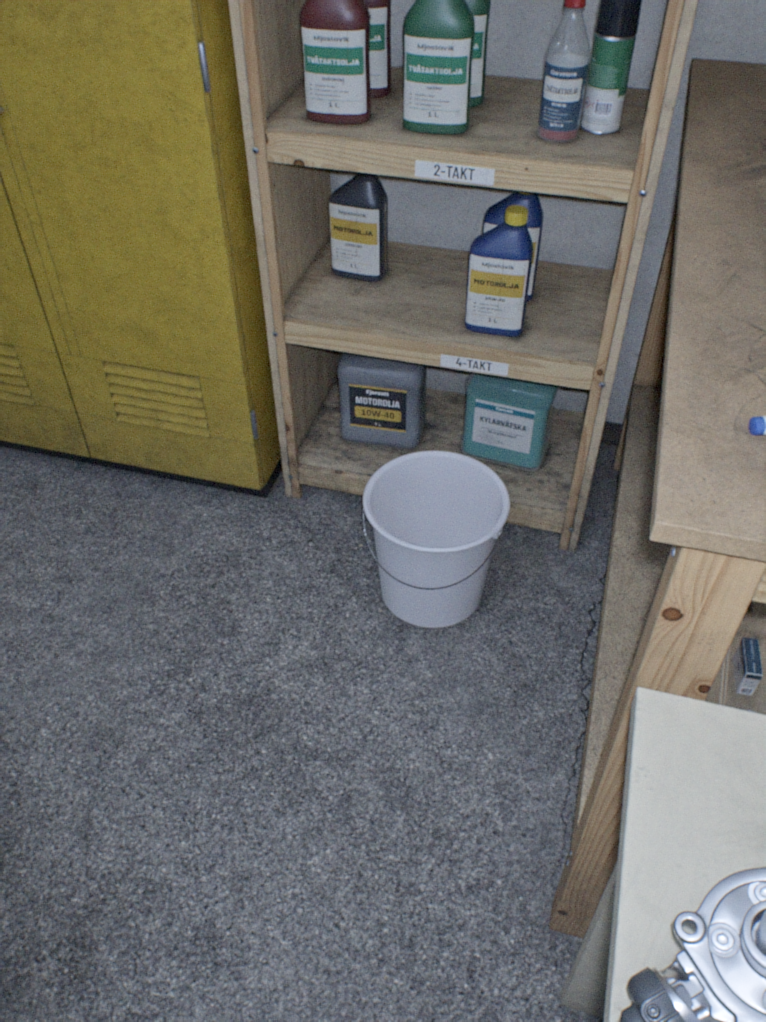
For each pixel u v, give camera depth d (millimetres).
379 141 1399
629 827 664
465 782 1506
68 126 1454
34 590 1824
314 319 1686
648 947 602
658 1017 521
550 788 1498
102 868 1400
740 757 706
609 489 2042
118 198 1524
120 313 1703
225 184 1481
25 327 1799
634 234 1381
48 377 1883
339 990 1270
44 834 1442
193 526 1959
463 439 1959
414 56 1341
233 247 1560
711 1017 518
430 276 1804
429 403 2119
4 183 1568
